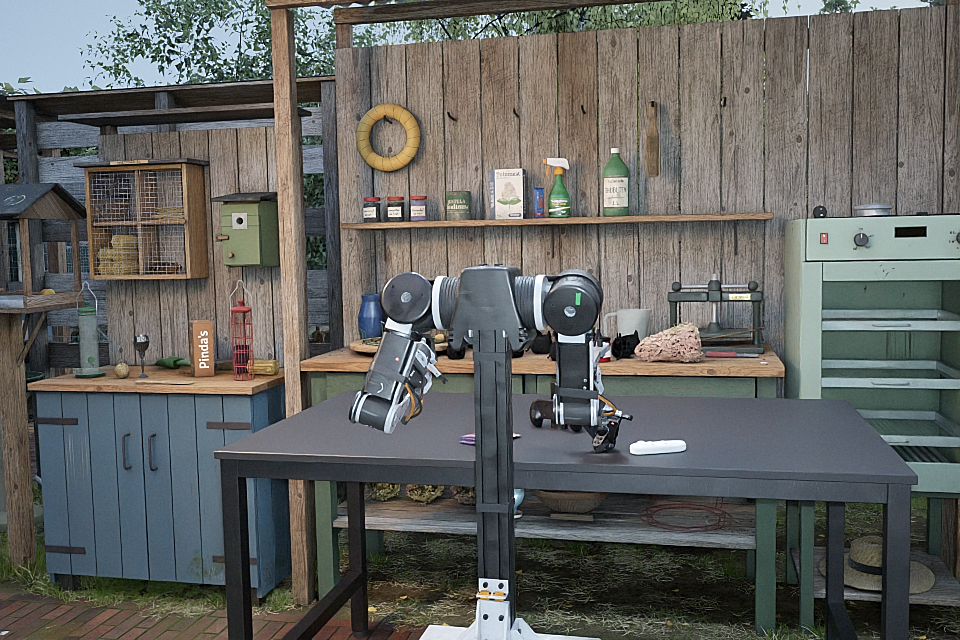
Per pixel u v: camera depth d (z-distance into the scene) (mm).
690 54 3405
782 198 3375
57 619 3228
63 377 3506
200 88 4477
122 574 3375
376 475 2103
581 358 1705
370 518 3318
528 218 3592
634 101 3464
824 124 3322
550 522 3227
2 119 6619
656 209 3479
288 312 3225
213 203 3661
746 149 3389
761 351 3138
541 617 3117
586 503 3129
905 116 3259
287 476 2154
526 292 1677
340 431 2376
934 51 3221
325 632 3074
